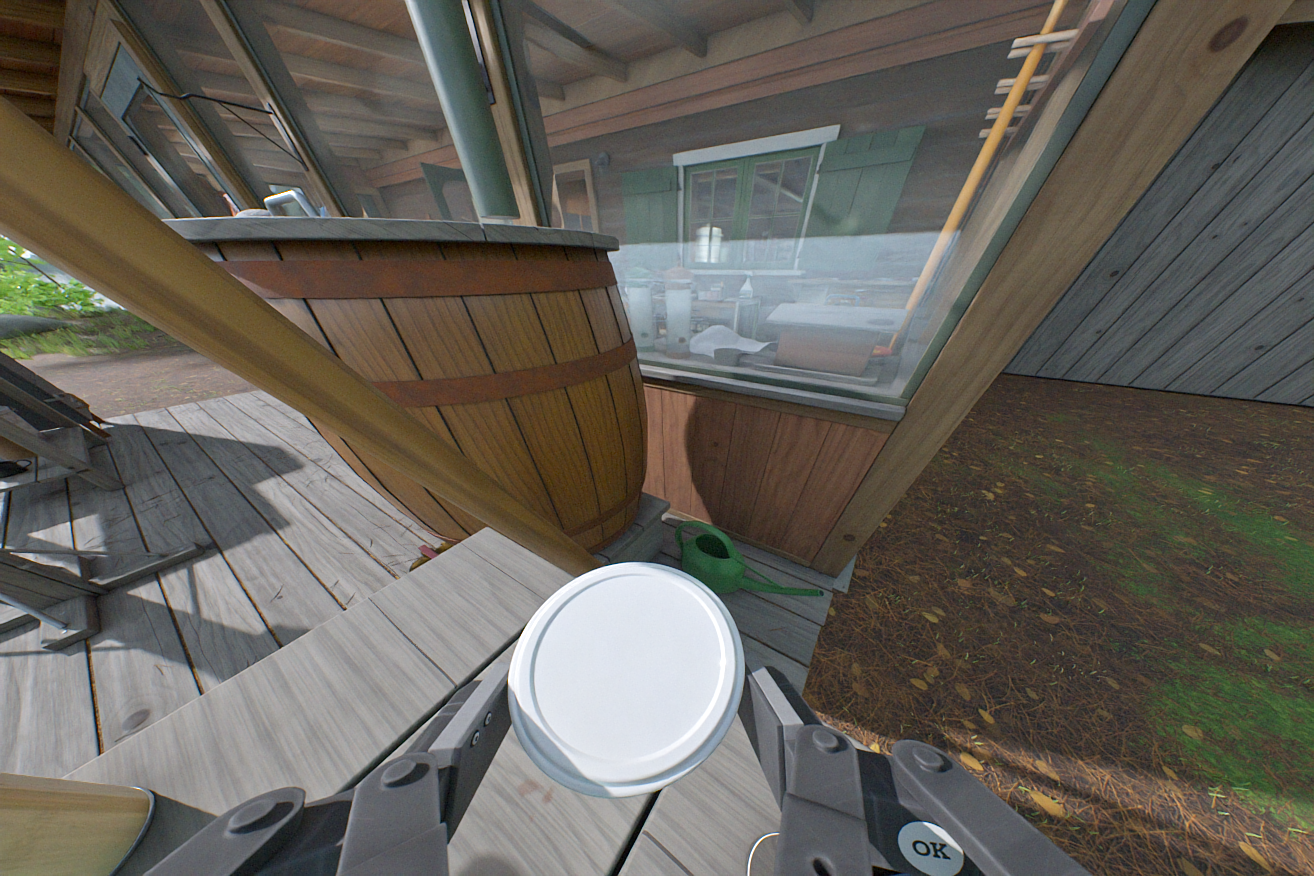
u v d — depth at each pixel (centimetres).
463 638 24.7
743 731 19.7
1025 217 41.9
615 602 11.3
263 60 96.0
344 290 32.1
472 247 33.9
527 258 37.4
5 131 5.7
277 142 321.0
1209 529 125.9
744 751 18.9
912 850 6.0
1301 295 205.2
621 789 7.6
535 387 43.4
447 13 38.8
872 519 83.8
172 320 7.7
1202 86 31.6
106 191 6.6
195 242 32.4
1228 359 234.2
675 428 100.7
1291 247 196.7
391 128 300.0
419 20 38.8
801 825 5.0
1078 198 38.9
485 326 37.5
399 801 5.7
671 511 132.3
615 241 48.1
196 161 323.1
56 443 162.0
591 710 8.7
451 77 41.8
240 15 90.7
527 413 44.8
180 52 159.2
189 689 79.2
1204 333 232.5
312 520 131.5
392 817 5.4
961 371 55.1
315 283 31.7
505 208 52.0
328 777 18.0
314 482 154.7
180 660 85.0
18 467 137.9
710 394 85.1
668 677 9.5
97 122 191.5
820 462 81.4
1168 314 234.5
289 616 95.5
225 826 5.3
